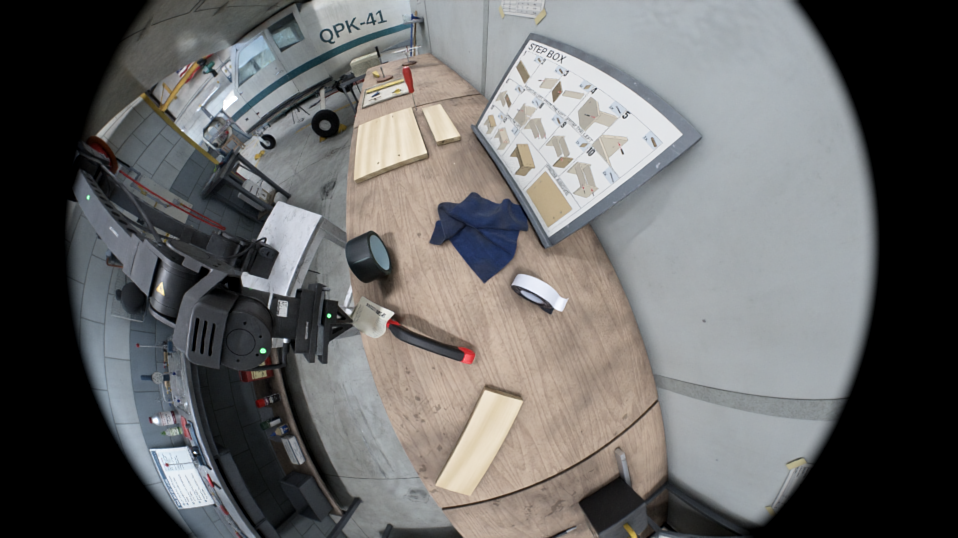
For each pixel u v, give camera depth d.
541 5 0.177
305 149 1.943
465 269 0.357
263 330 0.083
